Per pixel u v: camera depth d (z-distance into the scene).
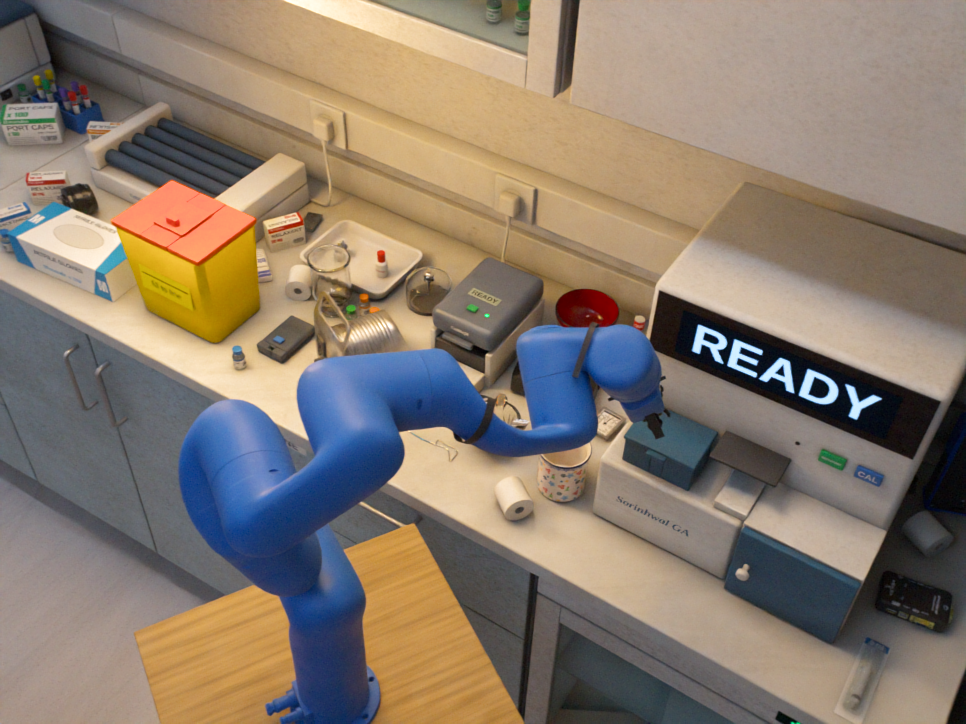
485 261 1.984
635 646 1.702
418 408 1.101
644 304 2.050
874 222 1.709
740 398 1.544
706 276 1.512
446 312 1.884
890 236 1.580
